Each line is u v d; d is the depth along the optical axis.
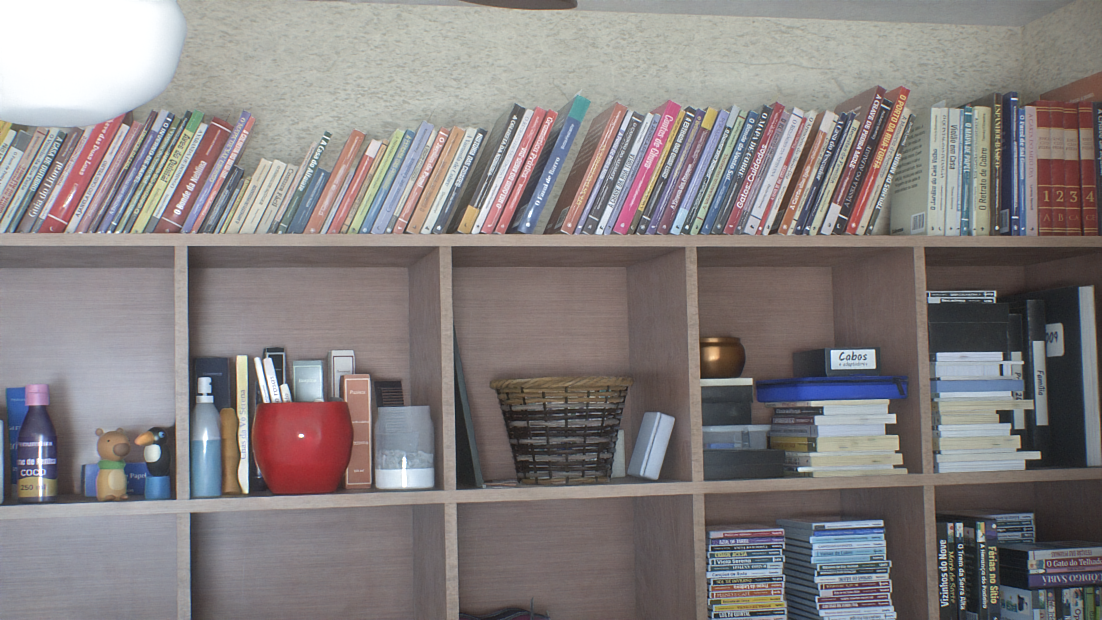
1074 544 2.652
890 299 2.611
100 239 2.237
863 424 2.506
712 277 2.793
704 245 2.443
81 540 2.517
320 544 2.603
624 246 2.416
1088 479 2.731
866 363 2.535
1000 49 2.960
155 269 2.574
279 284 2.618
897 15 2.864
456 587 2.319
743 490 2.430
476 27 2.731
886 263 2.624
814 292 2.835
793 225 2.511
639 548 2.694
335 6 2.677
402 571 2.630
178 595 2.228
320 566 2.600
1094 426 2.598
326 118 2.660
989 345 2.585
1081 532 2.753
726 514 2.767
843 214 2.530
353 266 2.626
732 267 2.803
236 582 2.567
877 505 2.666
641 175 2.456
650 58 2.800
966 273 2.906
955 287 2.899
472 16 2.731
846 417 2.495
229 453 2.347
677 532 2.488
